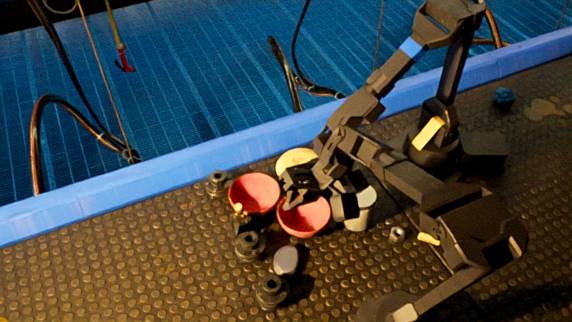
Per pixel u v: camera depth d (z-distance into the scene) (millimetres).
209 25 3296
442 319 993
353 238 1134
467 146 1248
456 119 1148
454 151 1221
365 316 998
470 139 1265
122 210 1191
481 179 1248
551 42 1565
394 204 1198
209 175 1209
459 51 1033
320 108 1362
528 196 1211
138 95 2824
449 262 616
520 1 3479
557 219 1165
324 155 884
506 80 1509
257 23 3309
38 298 1040
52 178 2417
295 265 1061
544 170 1267
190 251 1114
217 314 1013
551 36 1583
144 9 3436
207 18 3362
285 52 3088
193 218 1174
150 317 1010
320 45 3144
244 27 3285
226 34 3226
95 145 2562
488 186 1233
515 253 601
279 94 2822
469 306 1021
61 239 1137
